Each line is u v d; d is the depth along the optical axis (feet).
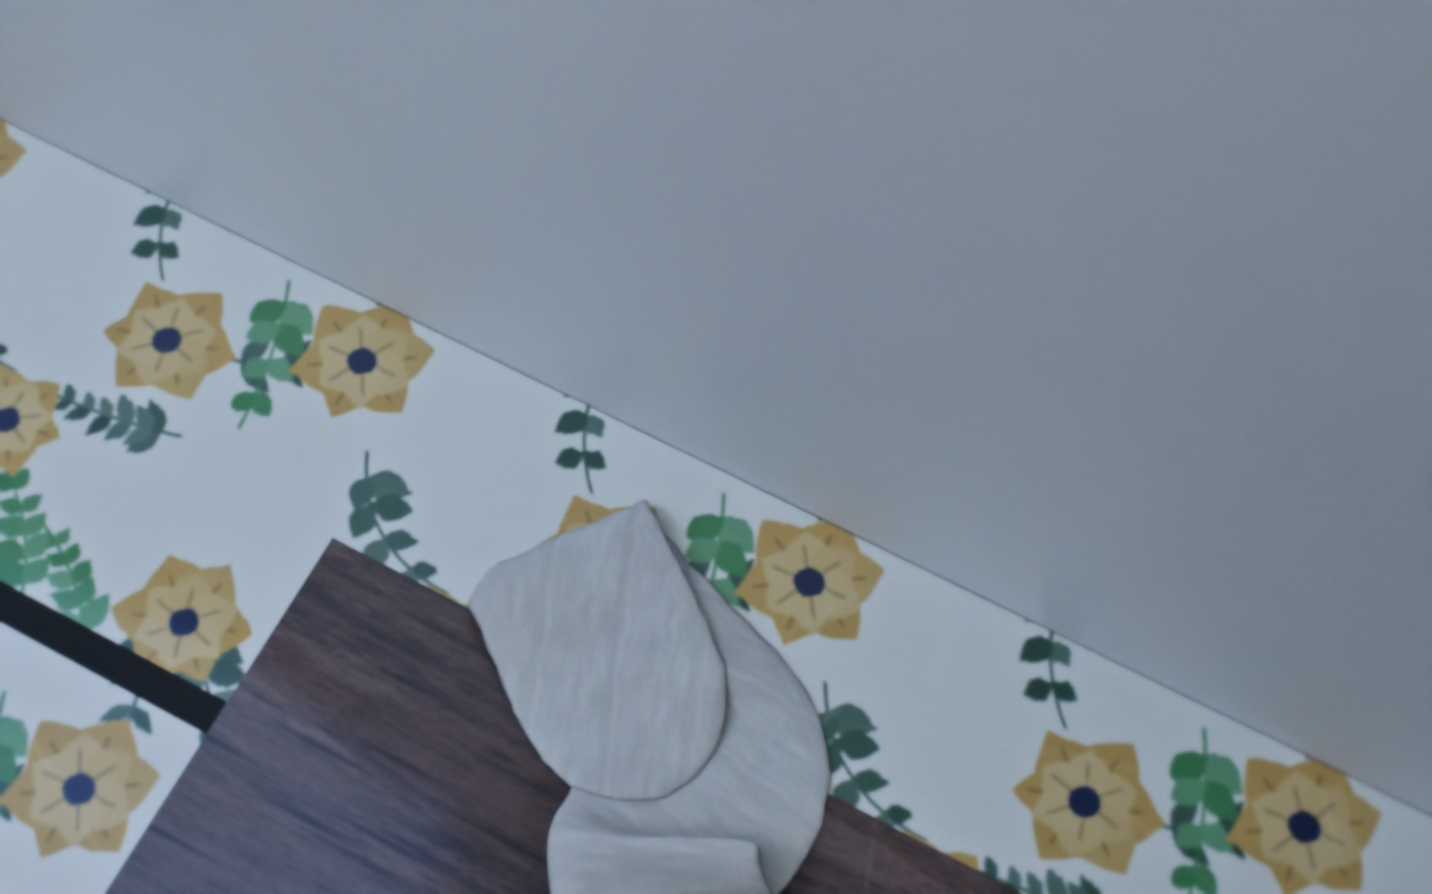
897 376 1.988
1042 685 2.277
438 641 2.288
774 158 1.772
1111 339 1.747
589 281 2.148
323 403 2.420
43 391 2.423
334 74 2.045
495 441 2.401
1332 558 1.868
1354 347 1.587
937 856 2.188
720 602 2.297
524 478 2.381
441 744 2.236
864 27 1.557
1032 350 1.825
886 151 1.680
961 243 1.738
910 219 1.746
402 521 2.355
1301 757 2.244
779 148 1.755
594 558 2.284
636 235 2.012
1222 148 1.468
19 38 2.353
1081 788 2.226
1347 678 2.048
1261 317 1.614
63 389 2.424
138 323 2.465
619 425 2.412
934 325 1.873
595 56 1.778
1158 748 2.247
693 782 2.212
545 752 2.226
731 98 1.728
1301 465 1.764
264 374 2.436
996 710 2.264
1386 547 1.806
